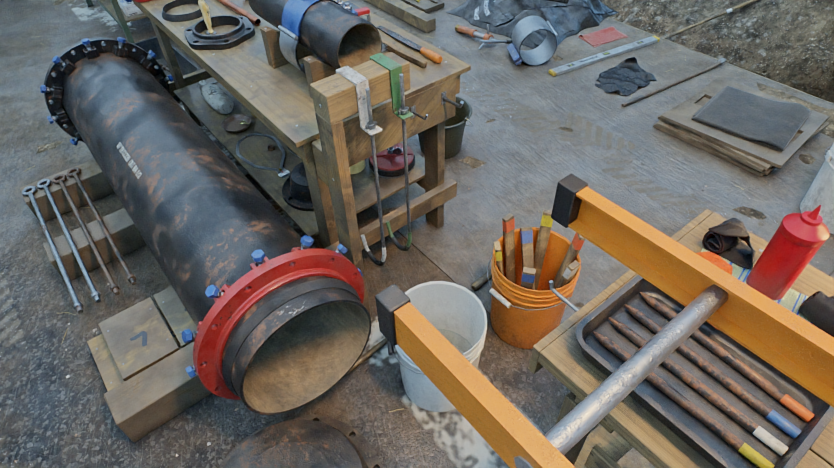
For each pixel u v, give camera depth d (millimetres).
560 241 1919
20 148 3047
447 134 2702
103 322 2021
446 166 2798
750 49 5615
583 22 3856
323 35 1640
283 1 1788
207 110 2778
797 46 5391
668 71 3407
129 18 3689
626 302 1146
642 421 971
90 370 2005
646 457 955
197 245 1674
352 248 1820
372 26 1637
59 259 2199
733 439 920
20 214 2644
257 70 1948
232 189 1857
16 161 2959
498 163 2801
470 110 2737
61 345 2088
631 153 2823
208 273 1605
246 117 2690
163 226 1793
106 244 2335
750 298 751
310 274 1564
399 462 1725
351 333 1790
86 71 2475
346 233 1785
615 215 878
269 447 1616
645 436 951
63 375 1993
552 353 1076
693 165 2735
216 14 2314
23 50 3935
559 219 980
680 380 1020
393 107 1568
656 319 1119
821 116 2836
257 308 1474
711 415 969
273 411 1632
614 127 2995
